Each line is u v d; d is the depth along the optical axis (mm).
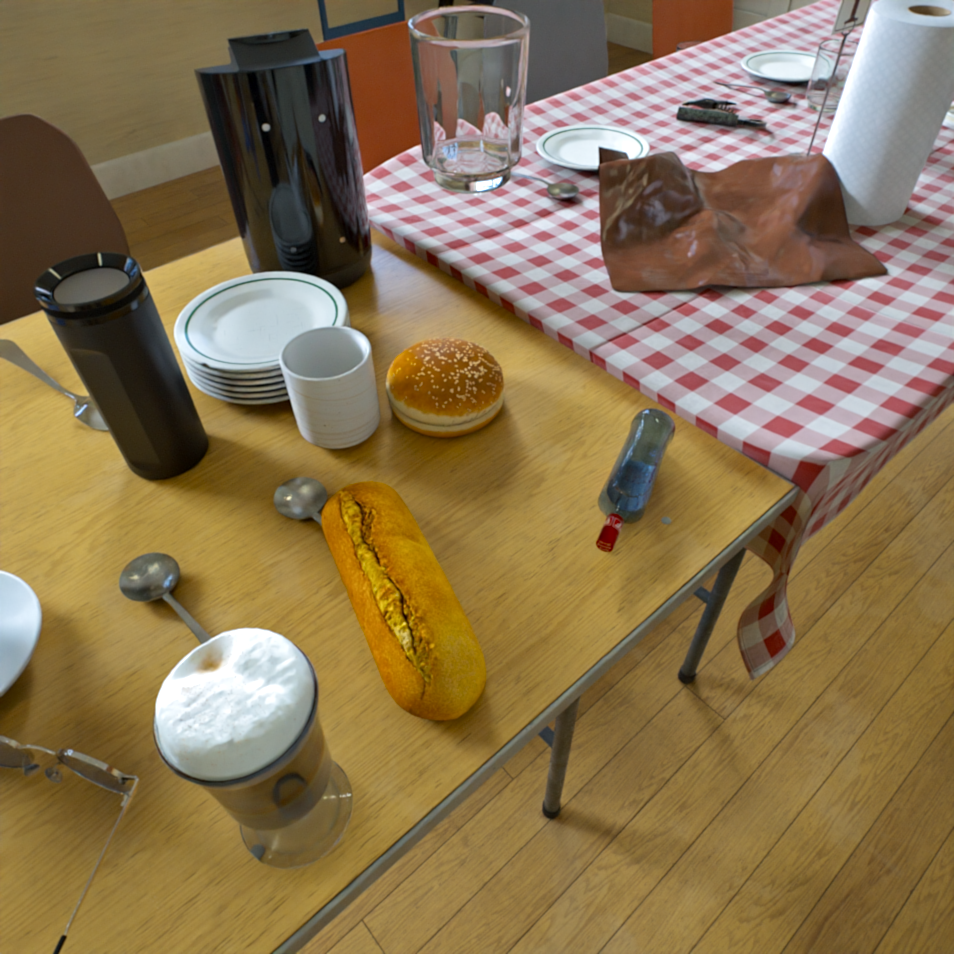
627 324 787
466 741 480
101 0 2297
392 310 831
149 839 440
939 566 1453
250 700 326
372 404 654
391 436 685
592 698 1267
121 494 637
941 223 950
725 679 1289
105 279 550
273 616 549
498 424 694
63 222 1220
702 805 1141
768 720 1236
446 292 855
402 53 1469
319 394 612
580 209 991
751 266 871
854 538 1505
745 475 644
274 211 764
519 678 511
